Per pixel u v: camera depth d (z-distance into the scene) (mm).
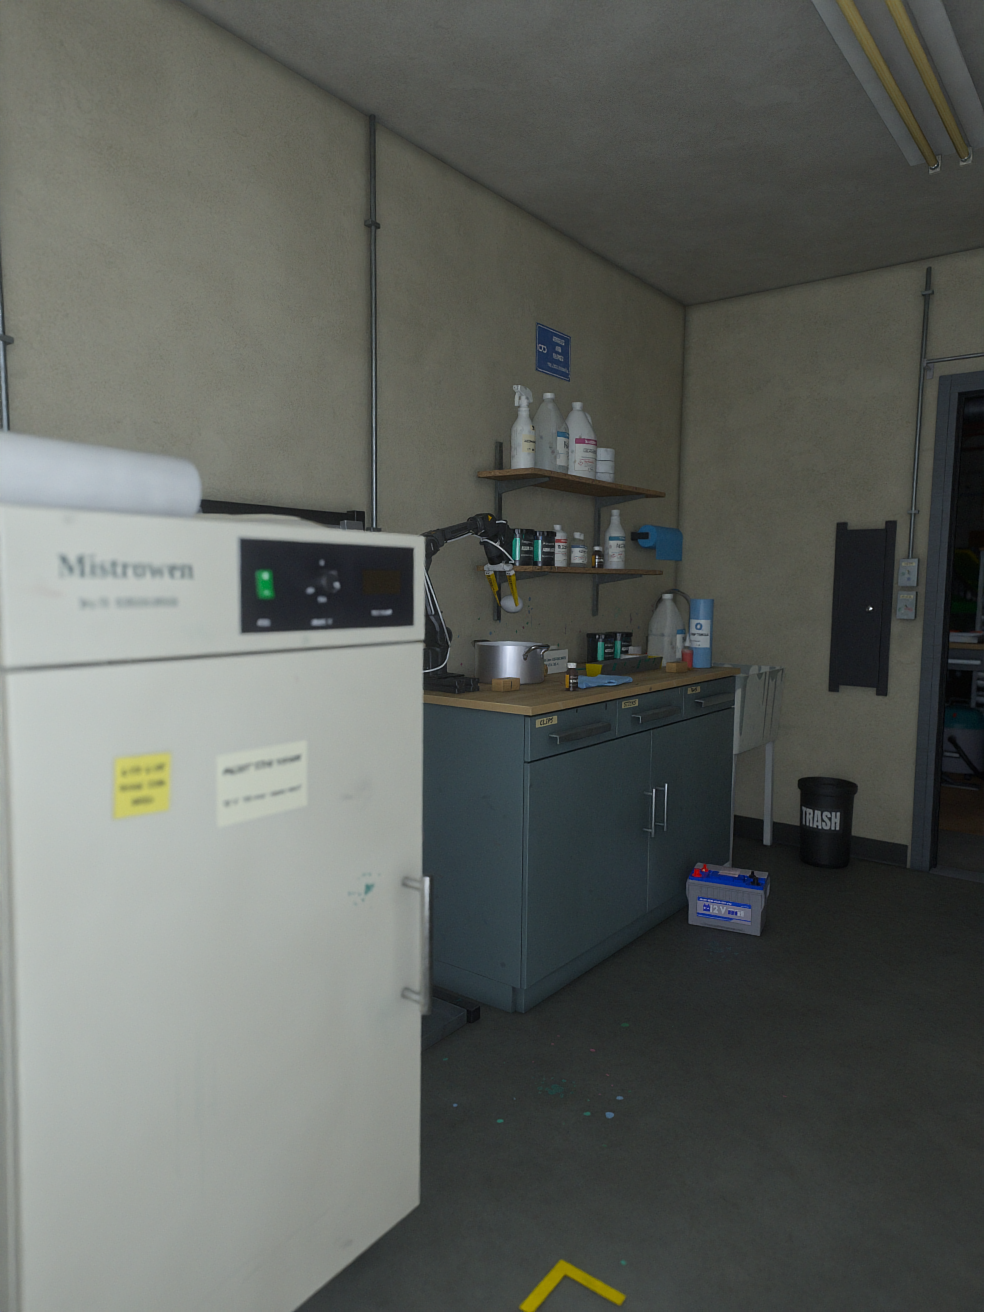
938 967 2936
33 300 1921
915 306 3793
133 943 1139
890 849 3991
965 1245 1718
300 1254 1411
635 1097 2168
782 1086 2227
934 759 3851
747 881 3192
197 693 1189
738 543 4317
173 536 1144
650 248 3643
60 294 1965
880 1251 1695
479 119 2654
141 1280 1186
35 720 1021
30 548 1004
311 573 1329
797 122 2663
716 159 2888
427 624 2793
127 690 1108
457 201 2991
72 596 1045
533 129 2708
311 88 2478
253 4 2156
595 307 3729
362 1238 1523
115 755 1102
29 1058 1044
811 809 3936
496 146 2813
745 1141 2008
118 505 1170
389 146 2726
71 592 1044
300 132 2456
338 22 2215
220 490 2319
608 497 3796
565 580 3683
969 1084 2258
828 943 3110
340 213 2587
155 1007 1171
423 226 2867
